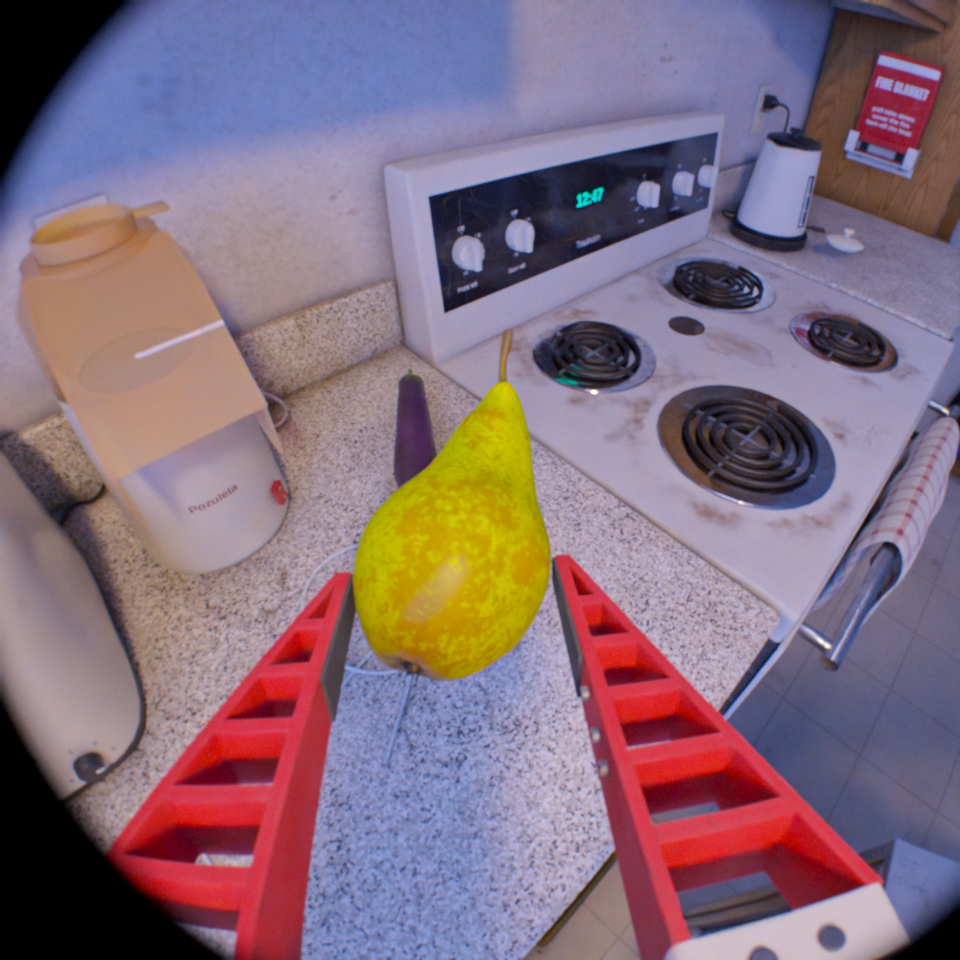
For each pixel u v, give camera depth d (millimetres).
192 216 501
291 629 129
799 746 1236
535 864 335
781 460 644
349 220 637
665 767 99
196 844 90
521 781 375
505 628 140
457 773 376
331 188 598
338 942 288
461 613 131
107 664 345
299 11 469
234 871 73
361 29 523
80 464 511
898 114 1256
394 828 345
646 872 79
